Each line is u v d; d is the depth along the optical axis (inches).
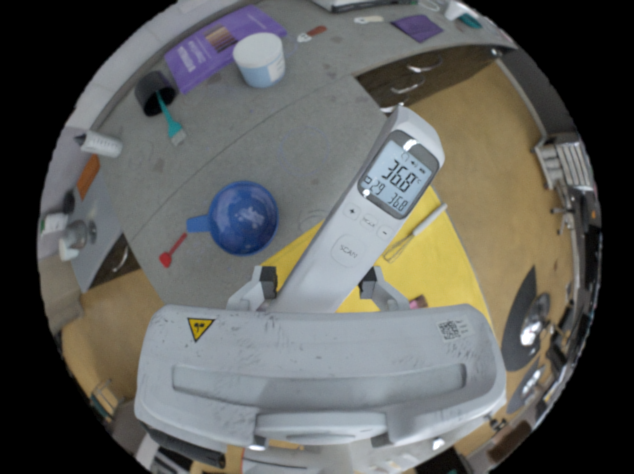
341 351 4.14
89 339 55.58
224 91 16.61
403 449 22.78
